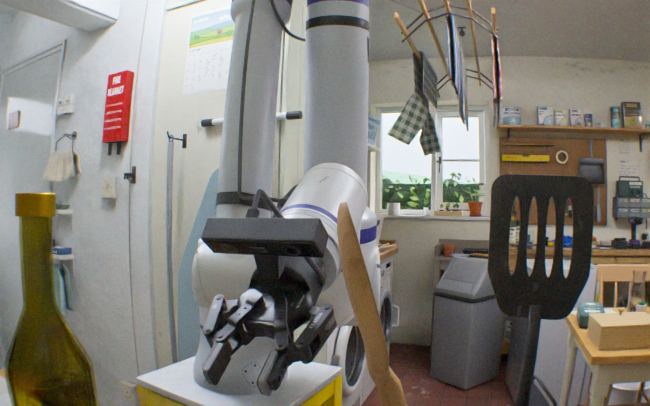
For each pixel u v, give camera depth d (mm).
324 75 742
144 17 1651
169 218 1525
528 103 3372
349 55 737
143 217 1659
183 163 1612
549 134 3317
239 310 429
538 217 286
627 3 2077
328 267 502
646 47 2675
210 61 1555
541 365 2229
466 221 3554
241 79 676
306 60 770
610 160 3137
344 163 764
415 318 3691
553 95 3297
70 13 1552
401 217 3705
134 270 1680
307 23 757
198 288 618
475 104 3664
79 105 1824
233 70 688
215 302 453
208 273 618
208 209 1388
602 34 2635
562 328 2208
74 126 1833
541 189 290
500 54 3399
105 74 1761
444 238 3614
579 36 2758
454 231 3587
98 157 1761
